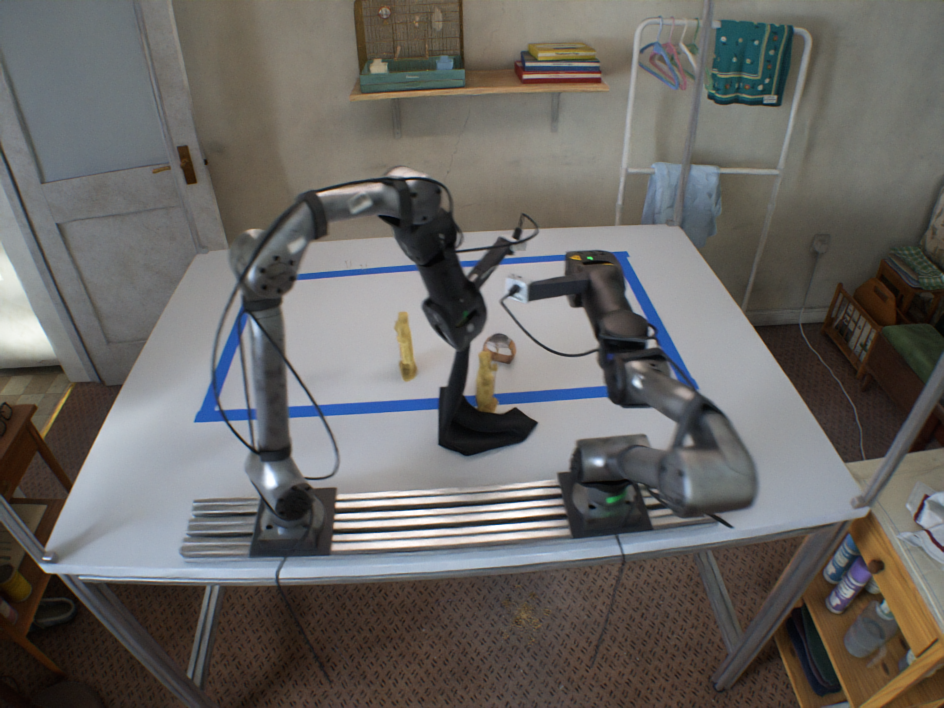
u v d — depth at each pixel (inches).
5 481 54.40
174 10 71.77
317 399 47.64
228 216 91.78
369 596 70.40
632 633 65.72
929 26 77.91
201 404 47.25
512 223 96.55
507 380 49.09
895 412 92.27
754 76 73.97
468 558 36.04
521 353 51.82
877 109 86.63
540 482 39.19
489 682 61.71
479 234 69.22
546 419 45.47
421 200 30.42
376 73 70.25
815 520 37.36
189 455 42.80
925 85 83.98
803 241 101.93
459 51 79.28
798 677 56.72
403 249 33.67
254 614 67.98
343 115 83.63
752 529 37.00
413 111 84.14
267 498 32.61
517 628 66.88
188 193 82.14
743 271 105.22
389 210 30.00
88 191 79.22
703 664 62.00
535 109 85.16
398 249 66.82
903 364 83.73
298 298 59.42
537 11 76.48
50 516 66.64
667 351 51.60
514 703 59.72
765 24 70.22
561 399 47.16
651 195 86.05
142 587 70.02
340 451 43.20
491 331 54.39
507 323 55.31
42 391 100.44
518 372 49.85
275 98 81.10
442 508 37.67
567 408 46.35
